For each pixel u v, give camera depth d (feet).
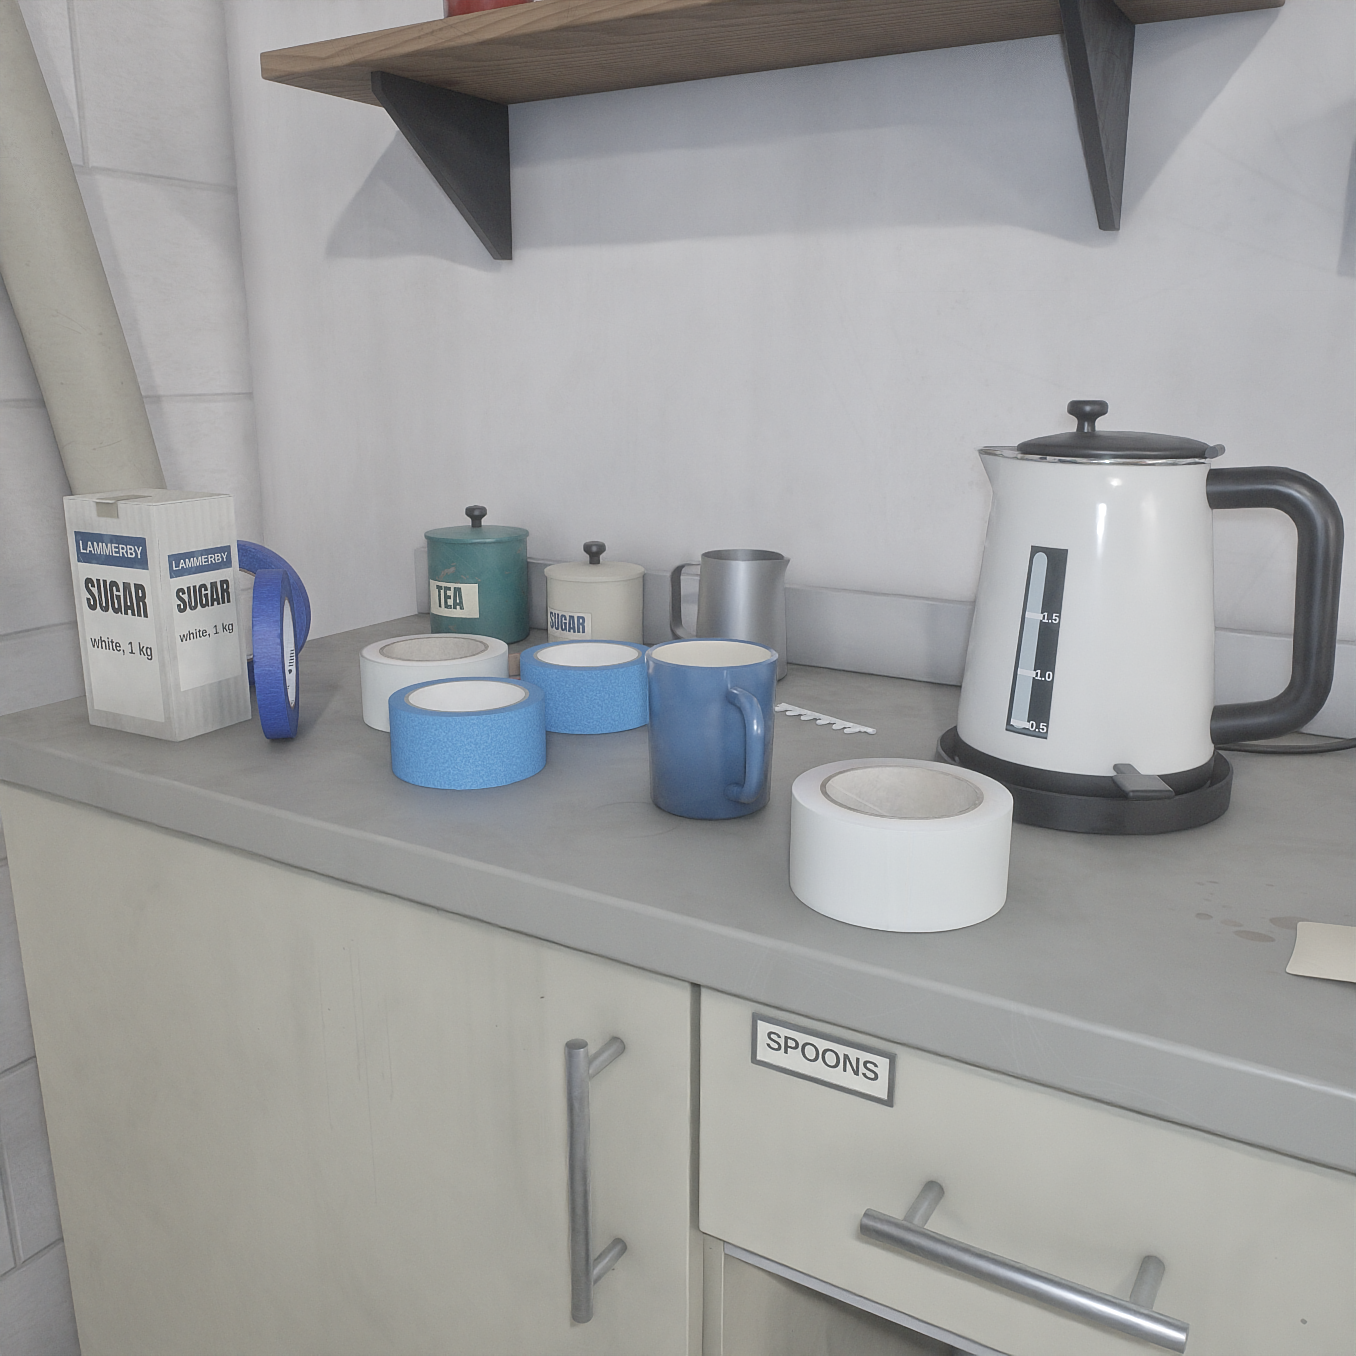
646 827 2.368
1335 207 2.768
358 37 3.250
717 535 3.774
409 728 2.576
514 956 2.288
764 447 3.630
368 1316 2.765
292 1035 2.689
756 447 3.644
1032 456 2.347
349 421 4.462
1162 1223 1.739
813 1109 2.010
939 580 3.439
